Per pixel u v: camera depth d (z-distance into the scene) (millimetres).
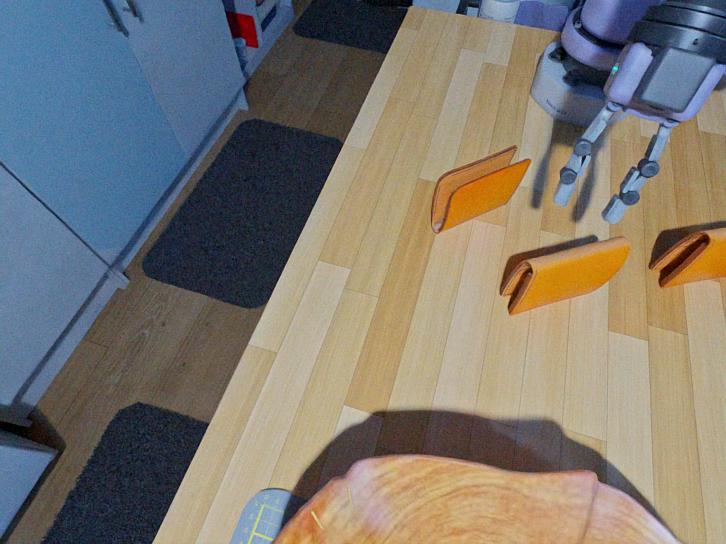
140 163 1344
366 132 567
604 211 367
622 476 356
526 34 692
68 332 1298
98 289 1371
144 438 1197
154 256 1515
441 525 284
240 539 327
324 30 2251
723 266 420
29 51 929
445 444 367
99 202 1226
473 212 461
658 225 493
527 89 619
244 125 1869
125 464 1168
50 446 1195
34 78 955
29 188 1016
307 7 2363
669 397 391
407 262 462
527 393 391
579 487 266
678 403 388
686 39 268
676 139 569
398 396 388
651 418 381
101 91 1134
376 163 538
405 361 405
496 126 577
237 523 332
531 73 638
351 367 401
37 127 991
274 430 371
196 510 339
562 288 398
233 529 333
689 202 512
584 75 547
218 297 1434
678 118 301
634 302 441
